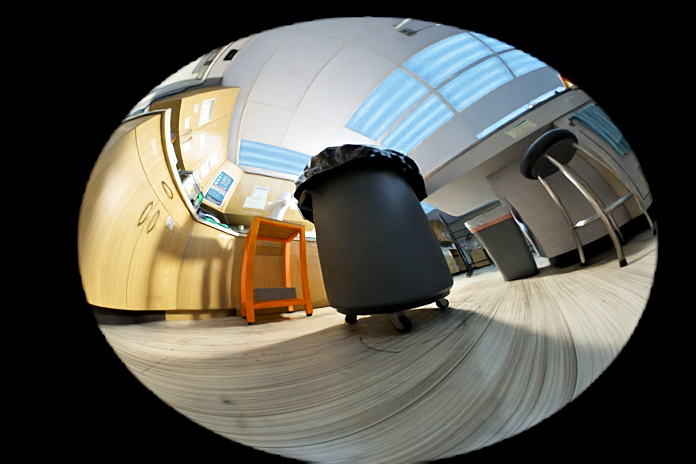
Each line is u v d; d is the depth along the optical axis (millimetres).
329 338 350
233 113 842
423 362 161
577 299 129
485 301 414
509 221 628
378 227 406
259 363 175
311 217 848
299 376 145
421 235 426
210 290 720
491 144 506
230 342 273
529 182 493
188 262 629
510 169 561
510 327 180
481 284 816
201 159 819
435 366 141
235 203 1480
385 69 677
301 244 1032
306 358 218
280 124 1232
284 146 1576
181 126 321
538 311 184
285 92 815
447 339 224
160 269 375
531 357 77
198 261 705
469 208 1086
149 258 300
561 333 83
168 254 454
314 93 921
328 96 997
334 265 419
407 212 451
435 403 64
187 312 512
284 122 1220
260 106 895
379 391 104
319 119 1295
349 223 431
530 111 266
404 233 406
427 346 216
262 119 1081
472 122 1420
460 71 567
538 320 153
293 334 405
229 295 852
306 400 84
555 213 408
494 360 109
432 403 66
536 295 271
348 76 755
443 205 980
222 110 611
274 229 1085
